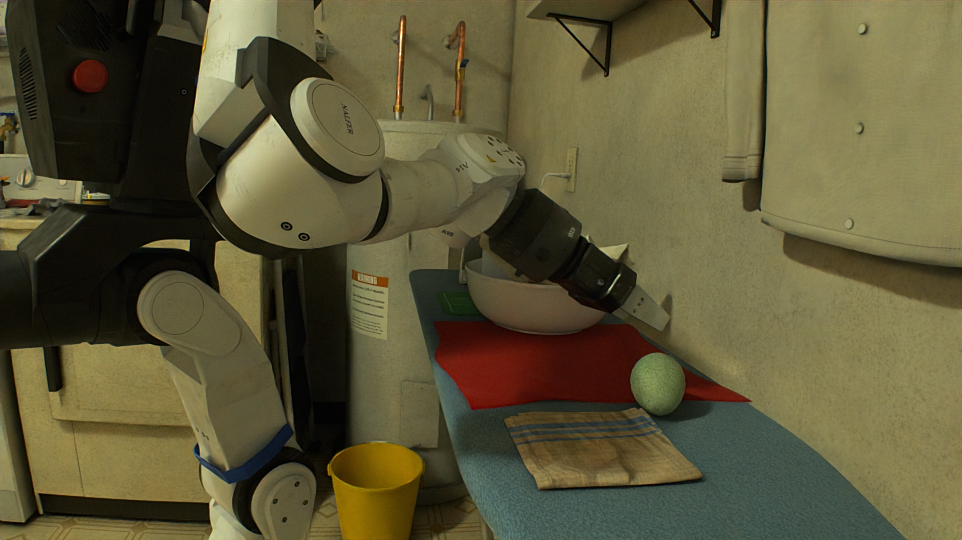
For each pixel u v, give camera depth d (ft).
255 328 4.811
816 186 1.829
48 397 4.566
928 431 1.483
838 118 1.723
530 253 1.973
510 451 1.596
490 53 7.120
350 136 1.193
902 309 1.615
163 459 4.871
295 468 2.636
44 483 4.694
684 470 1.476
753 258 2.396
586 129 4.484
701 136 2.827
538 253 1.962
